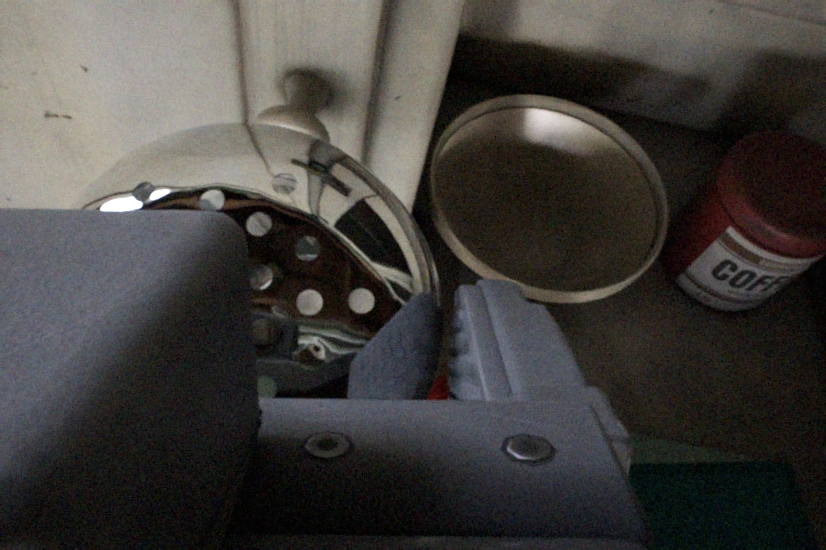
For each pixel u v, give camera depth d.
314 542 0.050
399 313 0.116
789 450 0.530
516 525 0.053
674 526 0.486
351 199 0.119
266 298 0.112
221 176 0.117
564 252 0.583
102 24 0.275
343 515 0.054
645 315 0.571
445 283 0.562
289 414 0.067
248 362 0.055
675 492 0.498
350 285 0.114
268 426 0.065
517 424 0.066
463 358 0.108
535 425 0.066
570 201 0.599
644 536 0.052
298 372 0.111
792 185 0.505
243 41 0.260
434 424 0.066
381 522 0.053
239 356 0.052
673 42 0.594
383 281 0.116
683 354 0.558
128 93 0.307
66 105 0.322
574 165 0.598
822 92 0.613
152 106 0.312
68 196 0.392
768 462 0.517
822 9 0.470
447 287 0.560
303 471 0.059
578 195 0.596
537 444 0.062
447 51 0.272
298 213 0.115
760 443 0.530
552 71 0.643
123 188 0.119
